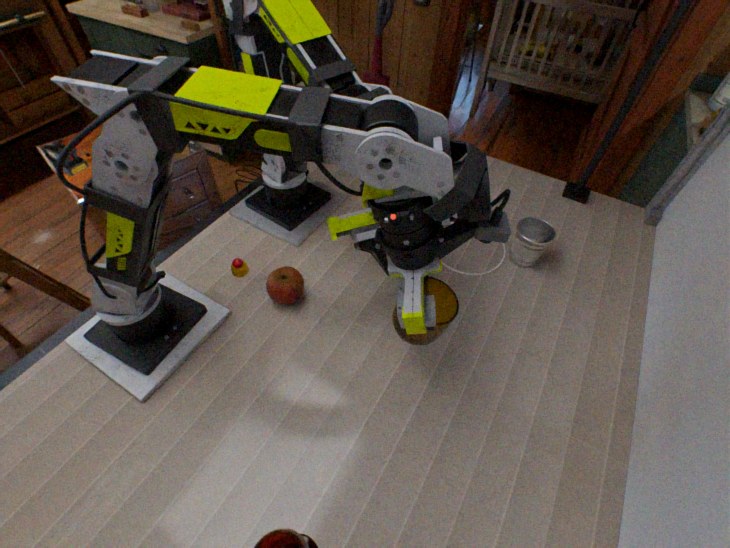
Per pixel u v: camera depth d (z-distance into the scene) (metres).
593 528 0.490
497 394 0.605
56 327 1.676
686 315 0.574
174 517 0.483
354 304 0.709
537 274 0.772
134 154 0.334
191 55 1.962
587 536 0.484
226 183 2.377
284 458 0.533
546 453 0.549
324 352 0.643
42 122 2.307
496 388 0.611
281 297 0.659
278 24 0.502
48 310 1.731
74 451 0.529
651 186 1.416
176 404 0.577
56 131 2.704
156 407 0.573
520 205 0.913
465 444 0.554
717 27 1.289
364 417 0.574
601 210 0.911
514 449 0.551
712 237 0.604
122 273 0.481
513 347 0.661
